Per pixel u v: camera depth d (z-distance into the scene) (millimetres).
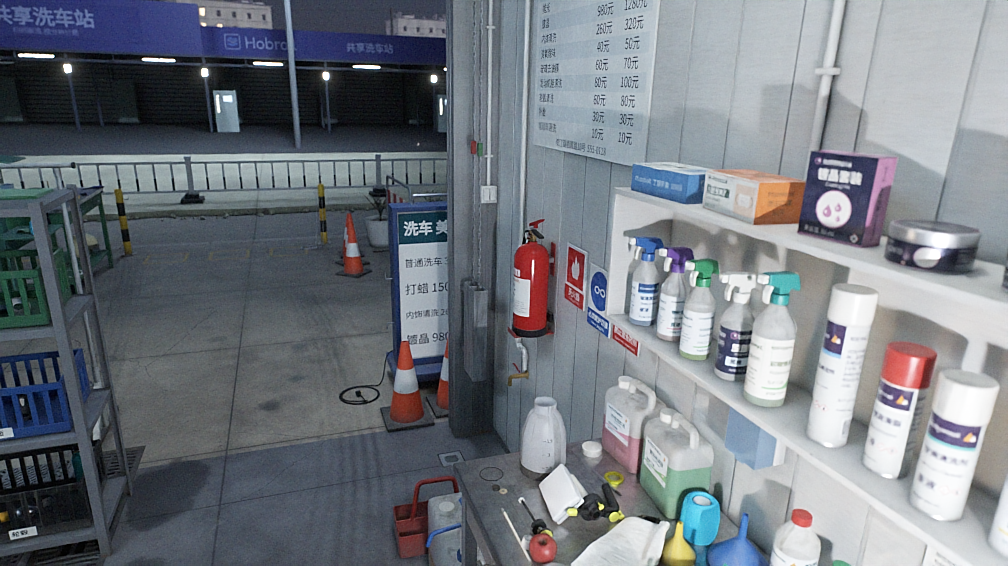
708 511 1502
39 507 2559
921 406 1002
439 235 3957
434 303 4081
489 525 1593
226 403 3954
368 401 4000
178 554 2684
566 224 2485
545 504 1678
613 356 2206
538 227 2761
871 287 1170
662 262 1779
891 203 1153
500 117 3111
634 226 1714
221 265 6955
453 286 3356
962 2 1010
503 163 3125
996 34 967
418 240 3922
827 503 1353
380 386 4218
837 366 1086
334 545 2751
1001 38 961
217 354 4667
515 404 3253
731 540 1462
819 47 1276
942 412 910
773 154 1417
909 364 981
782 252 1372
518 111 2875
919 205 1104
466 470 1821
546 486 1695
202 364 4496
